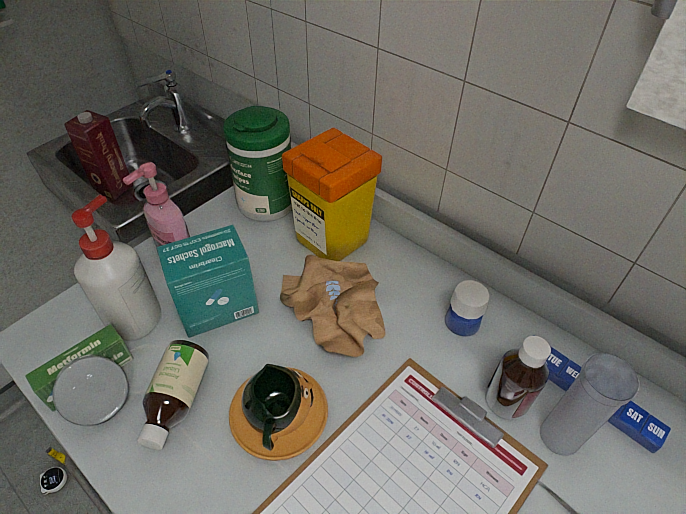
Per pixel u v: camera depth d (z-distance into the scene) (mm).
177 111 1140
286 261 830
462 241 785
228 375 682
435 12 626
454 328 728
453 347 719
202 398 657
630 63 508
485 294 693
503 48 593
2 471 1432
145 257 831
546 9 534
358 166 712
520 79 602
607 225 633
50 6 1089
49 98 1192
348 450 608
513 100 624
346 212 749
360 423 633
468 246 780
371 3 683
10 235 1287
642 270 635
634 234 615
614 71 523
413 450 609
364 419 637
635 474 594
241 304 722
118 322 679
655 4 229
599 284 693
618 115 547
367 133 839
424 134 756
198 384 640
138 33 1168
